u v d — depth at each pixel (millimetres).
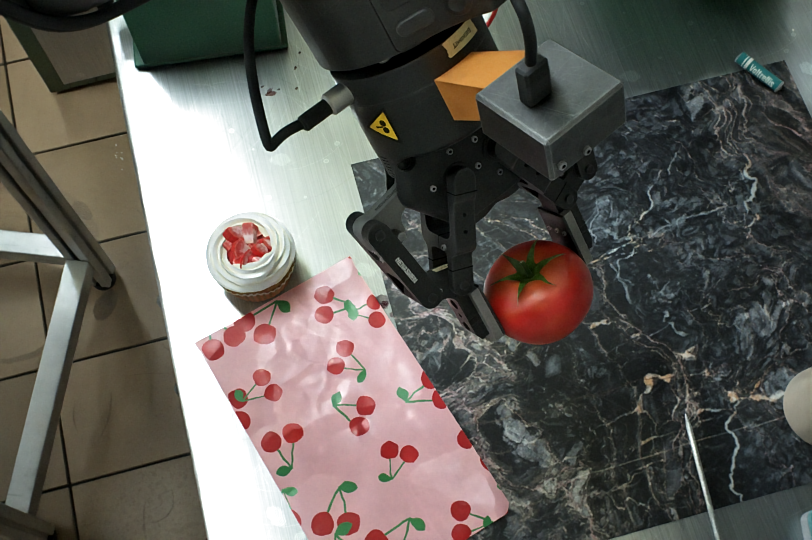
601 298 794
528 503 739
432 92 457
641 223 817
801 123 849
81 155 1829
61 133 1845
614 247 810
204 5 802
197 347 781
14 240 1619
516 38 881
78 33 1730
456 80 438
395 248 499
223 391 768
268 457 750
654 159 837
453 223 506
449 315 790
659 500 739
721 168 835
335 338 783
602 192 827
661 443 754
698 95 859
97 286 1718
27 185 1357
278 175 834
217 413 764
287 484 743
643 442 754
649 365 775
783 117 851
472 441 755
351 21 435
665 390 768
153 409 1664
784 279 800
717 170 834
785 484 743
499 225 816
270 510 738
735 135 845
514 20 887
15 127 1853
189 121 852
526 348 780
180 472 1627
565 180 545
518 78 387
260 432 757
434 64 451
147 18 805
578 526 733
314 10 438
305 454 752
